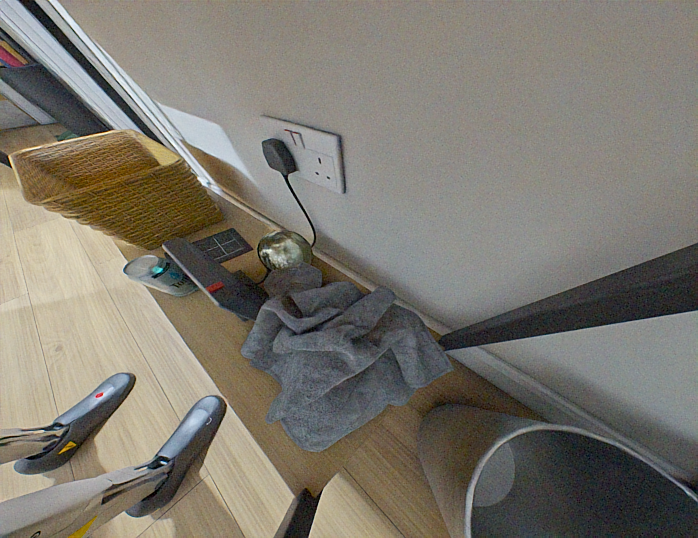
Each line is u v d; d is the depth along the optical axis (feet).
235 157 1.455
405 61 0.438
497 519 1.035
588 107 0.333
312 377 0.876
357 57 0.489
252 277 1.507
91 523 0.808
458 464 0.729
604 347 0.676
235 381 1.075
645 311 0.343
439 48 0.390
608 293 0.361
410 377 0.987
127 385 1.525
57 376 1.619
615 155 0.353
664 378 0.622
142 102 1.868
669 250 0.401
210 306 1.363
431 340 1.168
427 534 1.077
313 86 0.624
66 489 0.780
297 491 0.818
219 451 1.309
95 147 1.794
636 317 0.360
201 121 1.354
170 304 1.381
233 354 1.162
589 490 0.860
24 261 2.436
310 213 1.367
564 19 0.289
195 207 1.675
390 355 1.122
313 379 0.869
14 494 1.213
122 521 1.135
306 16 0.492
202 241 1.758
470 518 0.568
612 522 0.778
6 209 3.159
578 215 0.450
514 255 0.628
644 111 0.304
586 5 0.272
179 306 1.369
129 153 1.946
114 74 1.765
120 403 1.487
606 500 0.804
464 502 0.607
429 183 0.625
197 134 1.591
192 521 1.128
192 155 2.176
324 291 1.090
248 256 1.642
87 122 3.949
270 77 0.704
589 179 0.396
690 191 0.332
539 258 0.584
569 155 0.389
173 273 1.232
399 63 0.447
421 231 0.811
